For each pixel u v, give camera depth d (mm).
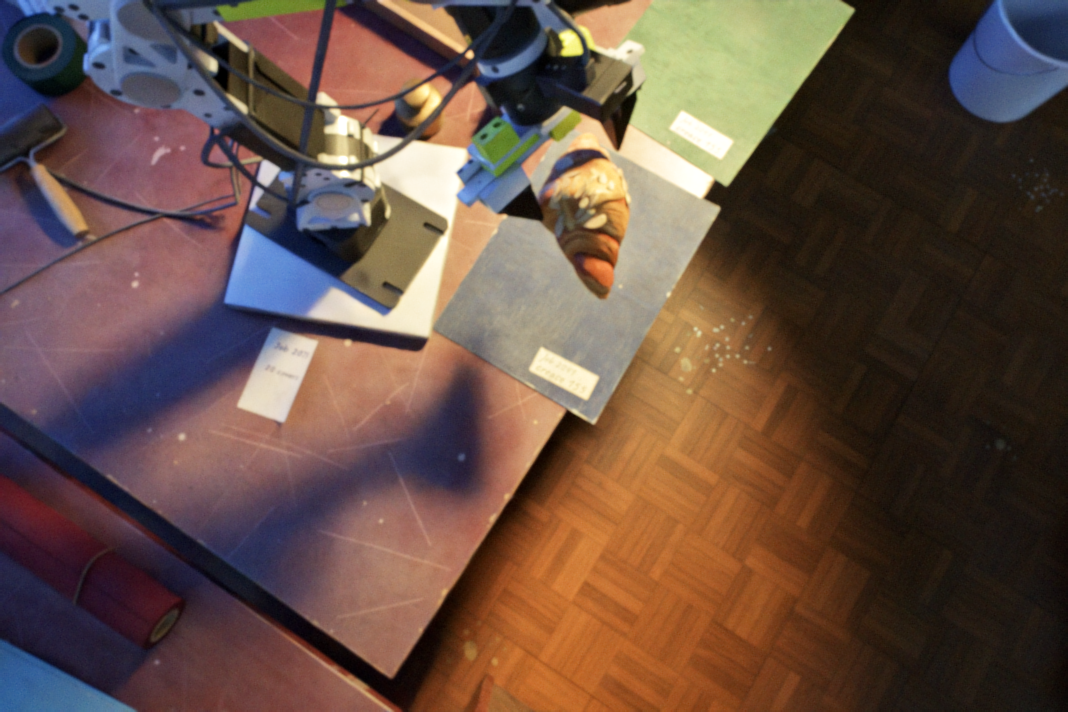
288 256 953
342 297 941
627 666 1579
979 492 1667
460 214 988
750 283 1774
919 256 1792
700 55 1043
